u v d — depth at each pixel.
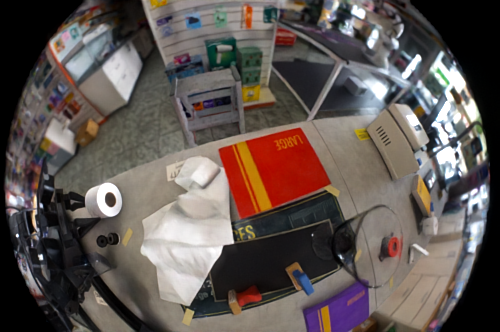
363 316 0.156
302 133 0.282
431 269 0.468
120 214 0.278
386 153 0.321
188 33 0.735
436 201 0.295
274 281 0.241
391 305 0.580
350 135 0.367
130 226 0.271
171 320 0.203
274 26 0.832
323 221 0.281
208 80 0.680
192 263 0.224
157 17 0.479
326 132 0.365
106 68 0.929
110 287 0.210
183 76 0.947
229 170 0.251
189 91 0.648
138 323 0.176
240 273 0.246
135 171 0.317
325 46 0.710
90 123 1.326
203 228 0.255
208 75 0.701
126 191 0.298
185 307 0.219
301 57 2.180
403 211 0.288
